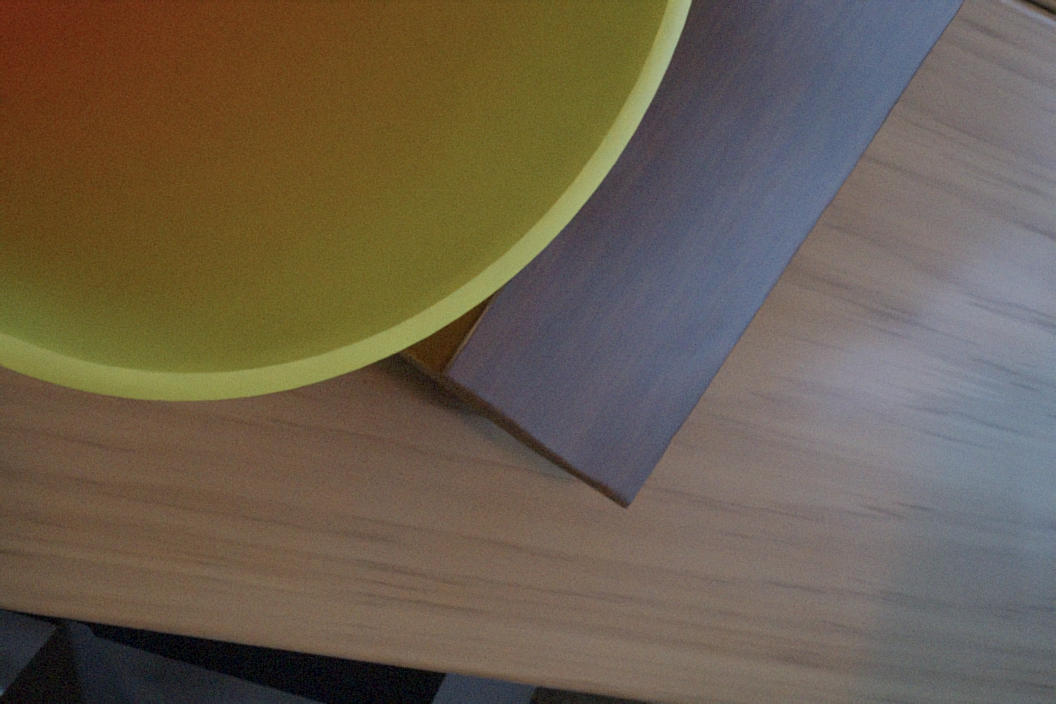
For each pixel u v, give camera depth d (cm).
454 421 33.0
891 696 40.3
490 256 17.3
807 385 36.6
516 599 34.8
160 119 21.3
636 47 17.5
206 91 21.5
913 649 40.2
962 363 38.4
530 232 17.3
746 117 30.0
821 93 30.9
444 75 19.3
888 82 32.0
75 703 11.5
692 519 36.3
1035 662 42.2
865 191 35.9
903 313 37.3
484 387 28.5
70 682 11.7
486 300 28.0
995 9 36.1
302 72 20.8
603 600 35.8
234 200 19.4
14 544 29.8
